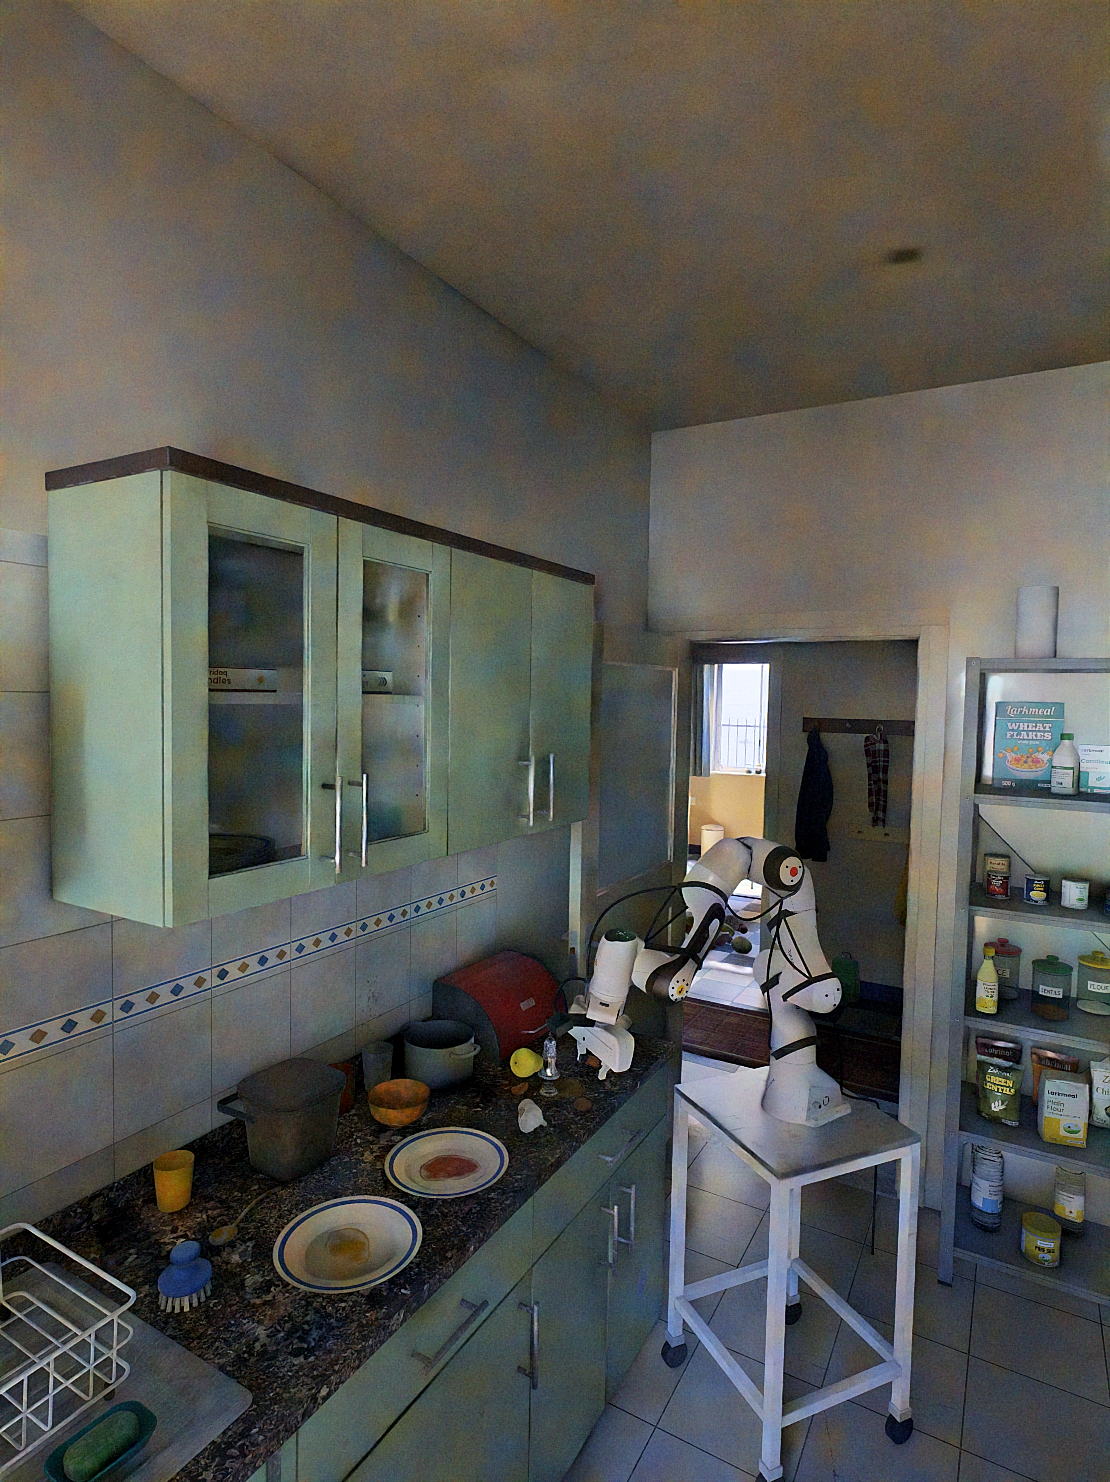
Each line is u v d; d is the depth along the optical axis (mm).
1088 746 2525
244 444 1625
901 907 4746
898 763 4815
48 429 1302
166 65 1420
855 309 2255
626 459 3142
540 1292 1635
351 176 1716
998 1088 2534
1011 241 1909
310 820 1397
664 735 3127
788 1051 1992
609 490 3028
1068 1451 1969
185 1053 1556
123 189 1391
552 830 2766
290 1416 1041
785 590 3087
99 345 1367
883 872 4878
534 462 2567
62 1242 1356
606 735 2692
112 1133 1436
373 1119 1765
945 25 1304
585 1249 1805
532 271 2086
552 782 2028
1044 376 2646
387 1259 1323
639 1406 2070
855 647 4913
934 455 2815
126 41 1369
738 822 9166
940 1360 2234
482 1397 1465
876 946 4913
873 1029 4482
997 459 2721
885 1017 4656
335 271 1814
